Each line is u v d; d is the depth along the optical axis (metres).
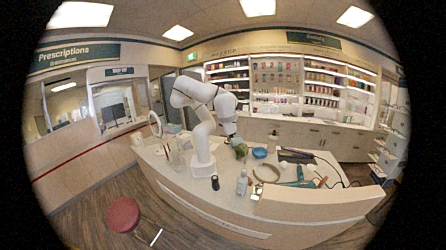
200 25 1.525
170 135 1.053
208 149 0.490
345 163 0.961
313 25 0.829
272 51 1.309
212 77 2.095
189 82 0.386
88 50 0.530
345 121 0.977
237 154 0.625
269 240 0.304
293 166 0.479
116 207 0.364
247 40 1.647
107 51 0.857
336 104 1.032
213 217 0.420
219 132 2.192
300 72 1.350
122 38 1.010
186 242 0.569
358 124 0.775
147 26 1.121
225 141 0.848
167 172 0.531
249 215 0.280
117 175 1.340
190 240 0.598
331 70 0.911
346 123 0.966
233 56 1.654
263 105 1.866
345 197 0.097
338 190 0.135
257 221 0.263
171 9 0.887
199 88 0.370
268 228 0.260
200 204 0.424
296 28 1.059
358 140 0.700
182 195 0.497
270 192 0.239
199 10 1.046
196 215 0.571
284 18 1.015
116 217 0.292
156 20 1.049
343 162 0.993
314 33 0.906
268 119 1.589
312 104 1.310
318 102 1.238
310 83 1.343
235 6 0.962
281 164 0.484
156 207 0.947
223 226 0.428
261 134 1.754
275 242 0.291
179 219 0.839
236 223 0.348
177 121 4.189
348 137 0.853
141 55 1.516
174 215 0.883
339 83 0.886
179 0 0.731
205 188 0.430
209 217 0.448
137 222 0.350
